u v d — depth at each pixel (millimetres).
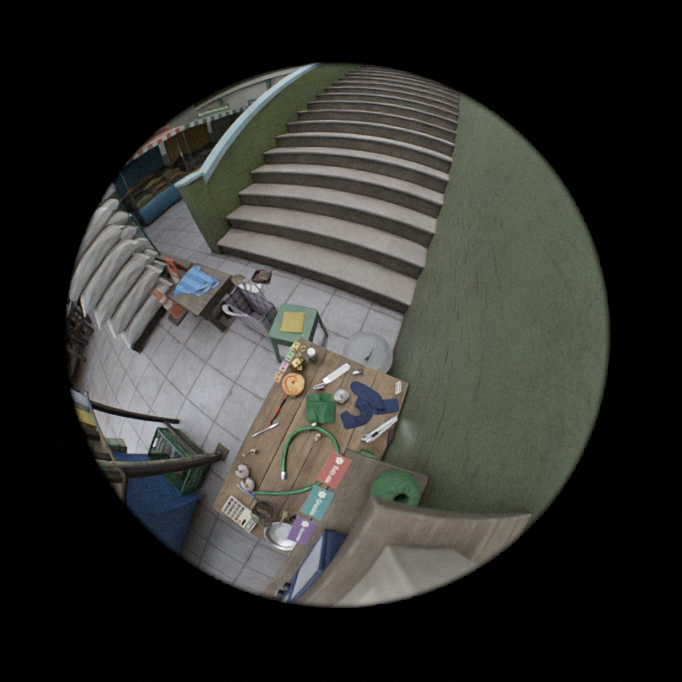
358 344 1206
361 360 1157
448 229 989
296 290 1871
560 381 120
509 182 287
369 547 75
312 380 754
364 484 302
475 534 69
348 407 705
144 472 434
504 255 324
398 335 1639
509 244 304
